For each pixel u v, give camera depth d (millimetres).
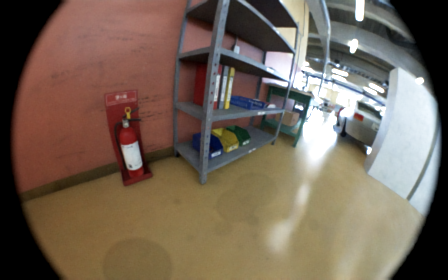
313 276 302
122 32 439
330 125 4424
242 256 466
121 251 333
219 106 883
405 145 580
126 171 830
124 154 693
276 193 897
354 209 679
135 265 303
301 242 520
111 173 758
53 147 320
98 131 600
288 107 2943
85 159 561
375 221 471
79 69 344
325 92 15407
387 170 901
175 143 1075
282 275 354
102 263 215
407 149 541
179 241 496
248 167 1167
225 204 768
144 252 384
